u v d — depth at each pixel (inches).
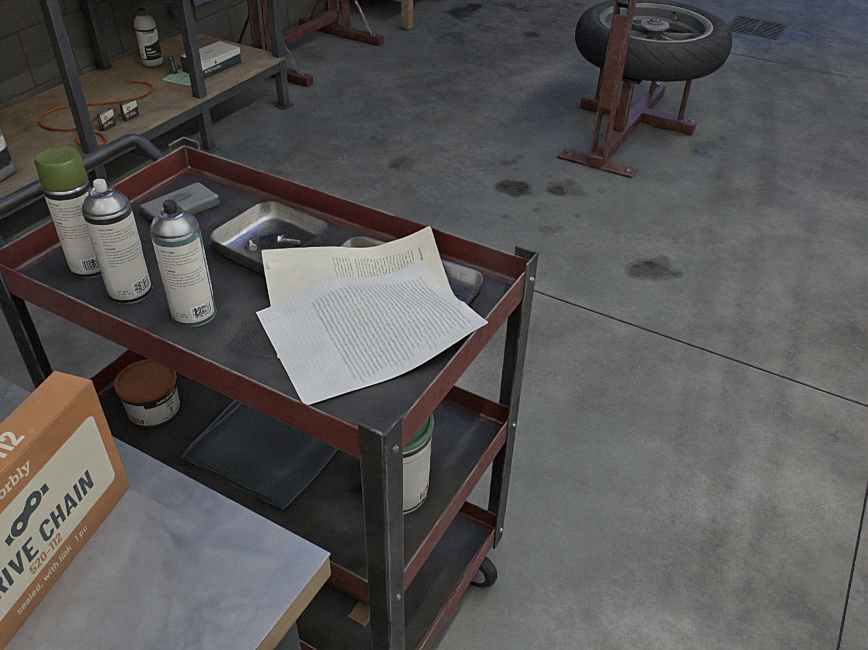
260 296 47.42
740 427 83.08
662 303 99.01
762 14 183.09
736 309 98.40
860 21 180.85
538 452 79.84
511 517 73.69
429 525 50.63
